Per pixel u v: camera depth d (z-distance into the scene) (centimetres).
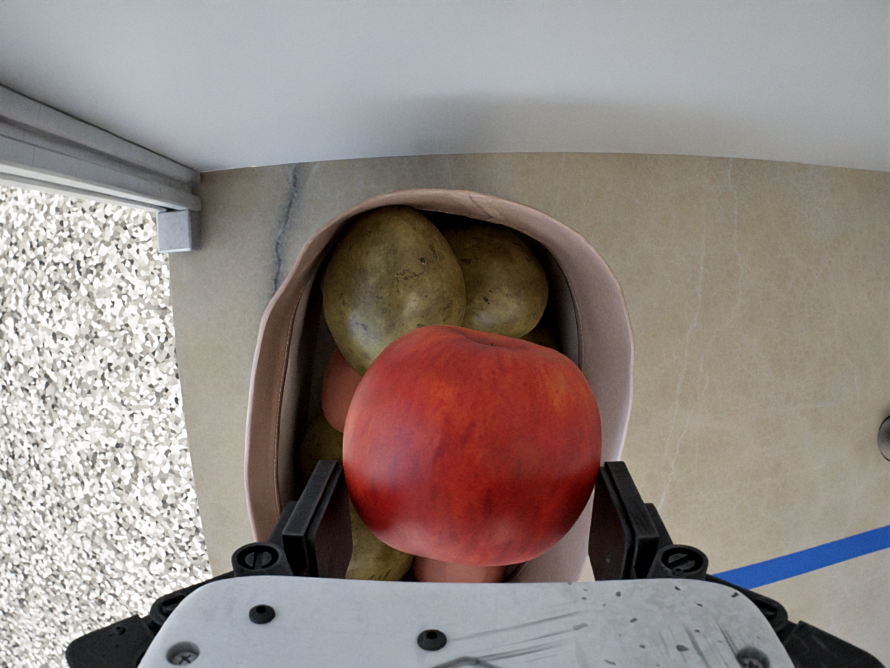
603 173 45.2
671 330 47.0
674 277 46.5
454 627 8.1
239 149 36.2
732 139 37.7
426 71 23.3
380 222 27.7
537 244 39.3
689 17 16.7
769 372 48.2
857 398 49.5
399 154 43.2
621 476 14.7
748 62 20.7
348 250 28.0
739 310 47.3
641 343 47.0
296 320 37.0
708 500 49.2
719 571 50.3
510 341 16.6
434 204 29.3
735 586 11.0
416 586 9.1
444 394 13.3
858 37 16.4
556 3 16.4
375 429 13.9
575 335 36.1
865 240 47.6
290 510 15.0
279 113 28.3
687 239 46.3
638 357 47.1
